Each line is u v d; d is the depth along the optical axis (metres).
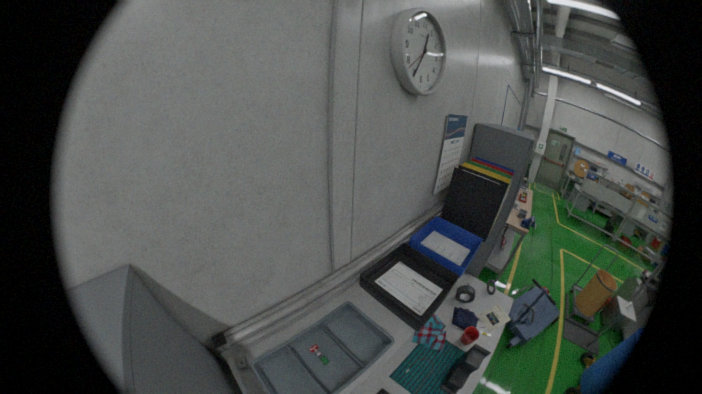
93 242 0.143
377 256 0.751
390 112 0.574
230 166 0.323
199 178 0.286
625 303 0.789
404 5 0.428
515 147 1.039
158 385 0.107
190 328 0.334
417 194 0.912
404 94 0.587
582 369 0.832
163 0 0.113
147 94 0.170
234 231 0.372
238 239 0.384
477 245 0.867
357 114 0.493
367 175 0.611
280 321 0.499
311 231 0.534
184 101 0.221
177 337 0.253
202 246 0.325
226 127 0.292
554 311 1.511
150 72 0.159
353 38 0.384
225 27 0.210
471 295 1.190
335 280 0.632
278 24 0.267
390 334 0.519
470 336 0.996
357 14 0.358
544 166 5.783
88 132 0.108
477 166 0.998
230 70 0.254
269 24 0.257
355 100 0.469
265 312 0.491
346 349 0.469
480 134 1.193
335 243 0.626
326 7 0.305
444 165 0.989
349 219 0.630
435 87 0.623
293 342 0.450
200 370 0.255
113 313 0.116
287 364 0.406
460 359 0.822
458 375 0.709
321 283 0.616
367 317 0.535
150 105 0.180
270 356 0.400
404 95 0.589
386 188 0.710
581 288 1.706
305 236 0.525
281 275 0.511
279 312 0.500
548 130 4.968
